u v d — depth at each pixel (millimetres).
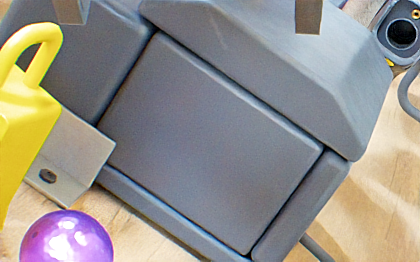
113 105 502
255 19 502
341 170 503
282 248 519
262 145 502
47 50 406
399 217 761
